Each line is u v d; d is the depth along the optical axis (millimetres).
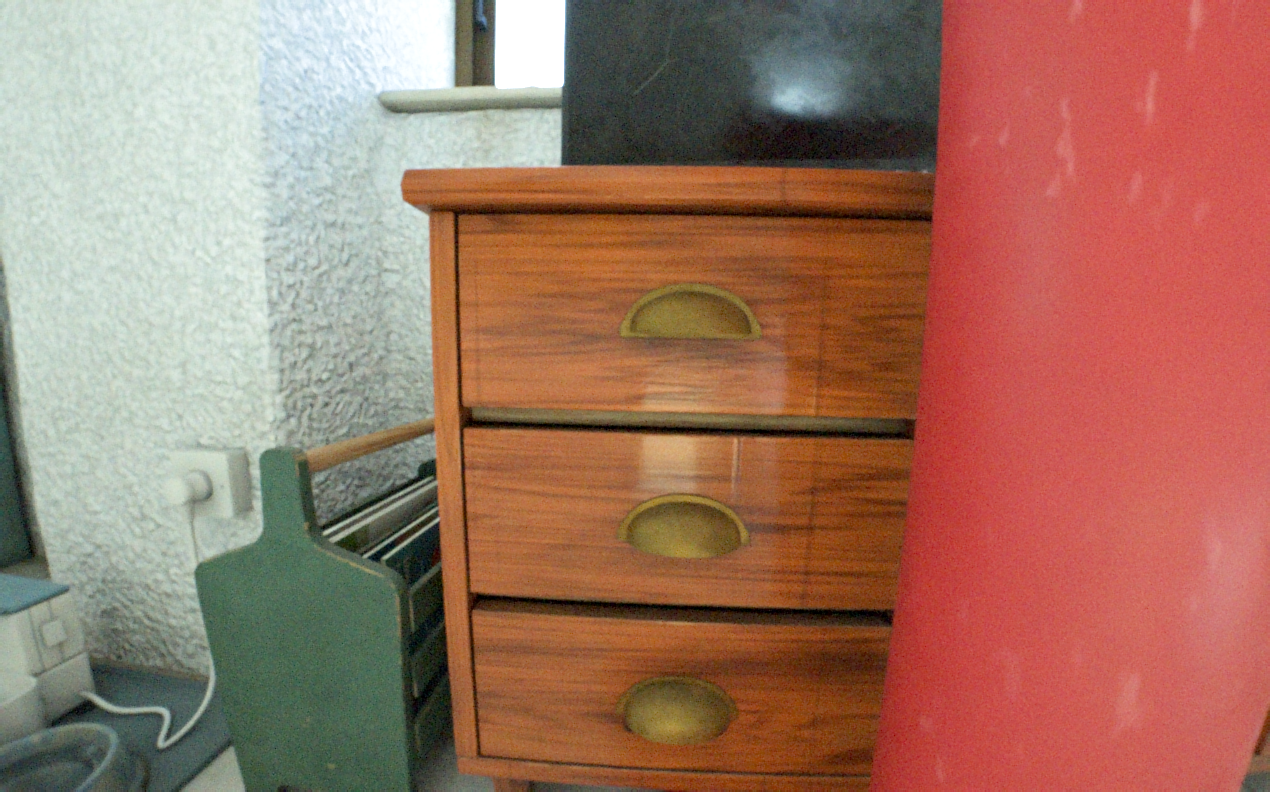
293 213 505
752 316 289
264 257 470
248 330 480
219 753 428
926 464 185
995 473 150
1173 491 114
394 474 724
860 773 331
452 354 302
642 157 468
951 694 165
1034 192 135
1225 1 97
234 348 483
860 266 284
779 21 435
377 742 365
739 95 449
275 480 338
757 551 311
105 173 464
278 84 470
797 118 445
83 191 468
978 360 156
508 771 343
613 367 299
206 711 478
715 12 441
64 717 439
